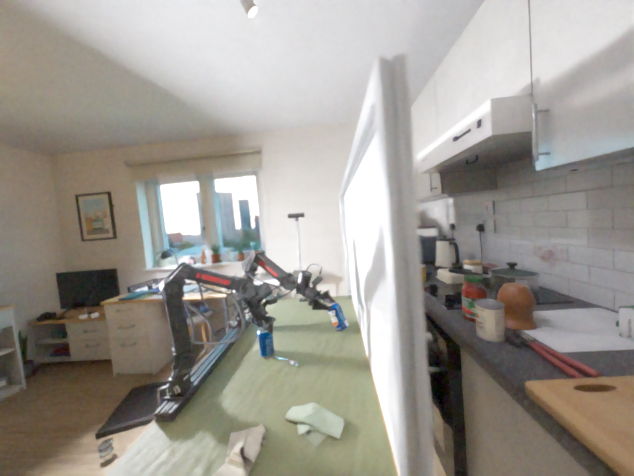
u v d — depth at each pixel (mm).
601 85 514
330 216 2456
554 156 634
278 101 1878
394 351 299
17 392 1933
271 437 587
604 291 804
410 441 284
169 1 998
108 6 997
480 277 783
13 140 2163
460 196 1644
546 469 449
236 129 2339
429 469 286
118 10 1018
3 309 1857
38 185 2477
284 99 1856
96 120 1932
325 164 2427
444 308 898
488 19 833
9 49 1170
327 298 1039
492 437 611
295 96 1826
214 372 876
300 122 2304
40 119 1843
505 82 780
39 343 2297
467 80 981
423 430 283
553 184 955
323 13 1118
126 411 1570
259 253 1128
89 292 2445
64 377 2091
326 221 2461
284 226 2491
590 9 523
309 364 875
